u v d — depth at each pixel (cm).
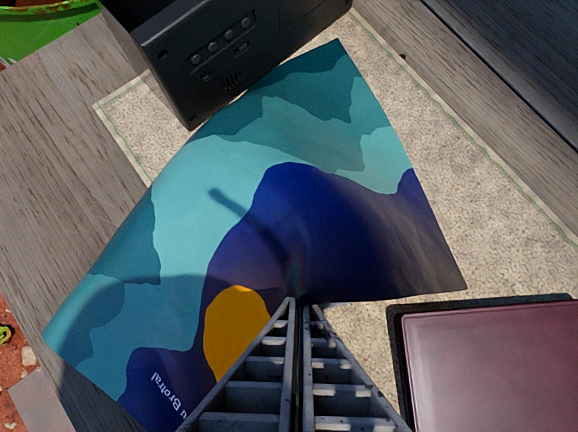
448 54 32.6
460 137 30.2
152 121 31.2
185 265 23.1
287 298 16.7
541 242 28.0
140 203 25.1
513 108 31.2
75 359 24.8
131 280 24.3
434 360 24.2
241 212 21.3
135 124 31.1
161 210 24.0
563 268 27.5
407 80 31.6
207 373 22.1
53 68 33.1
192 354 22.8
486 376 24.0
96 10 57.5
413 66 32.4
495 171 29.4
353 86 31.3
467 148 30.0
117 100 31.7
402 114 30.8
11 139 31.5
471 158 29.8
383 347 26.4
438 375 24.0
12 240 29.3
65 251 29.0
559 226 28.3
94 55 33.4
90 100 32.2
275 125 25.8
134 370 24.4
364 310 27.1
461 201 28.9
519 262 27.7
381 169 27.3
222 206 22.0
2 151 31.2
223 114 26.3
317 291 16.4
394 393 25.7
